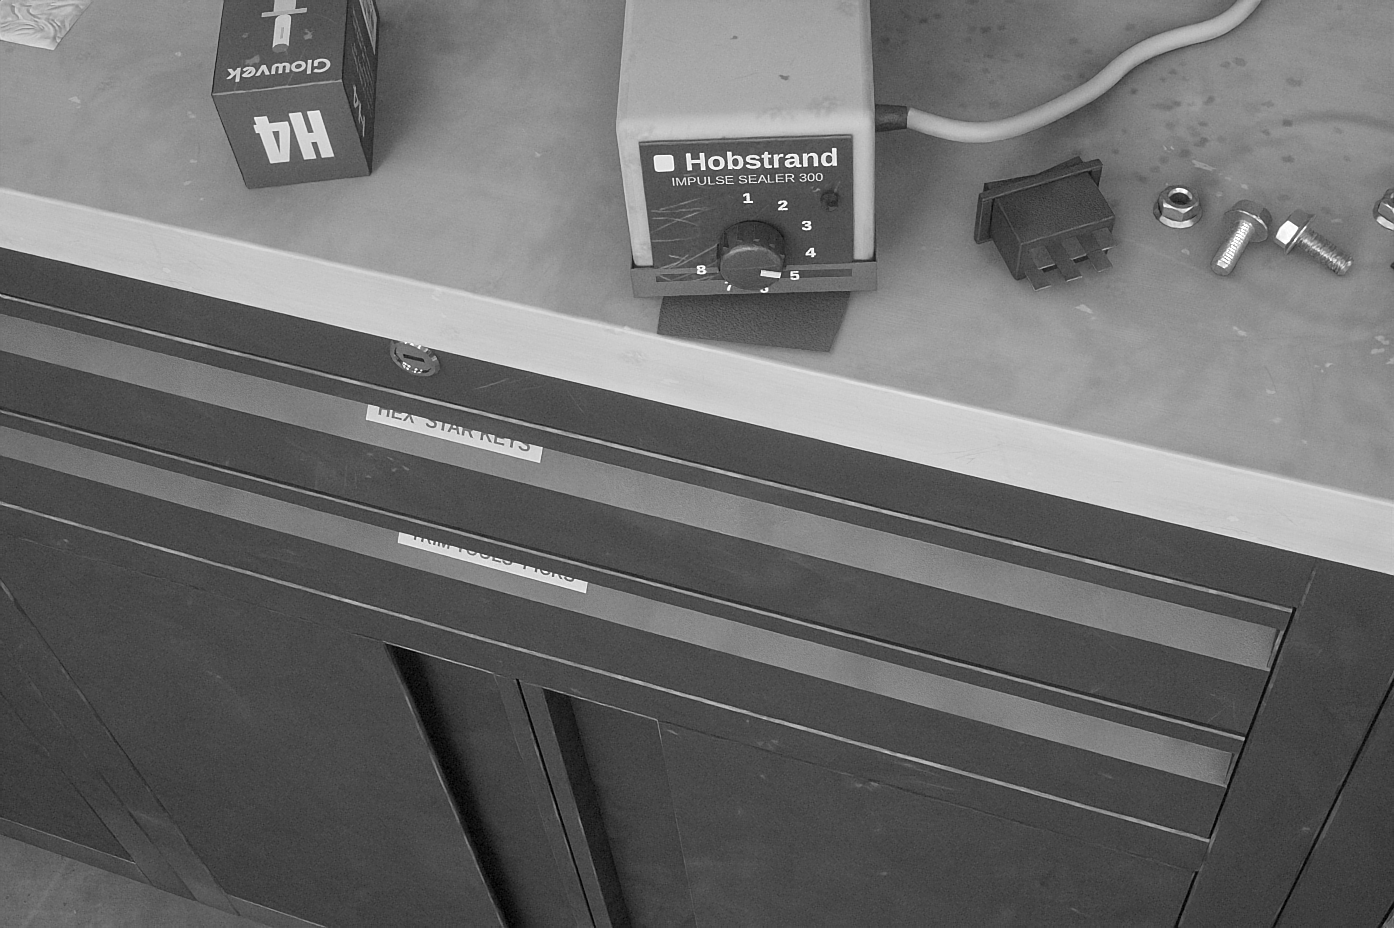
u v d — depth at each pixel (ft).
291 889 4.576
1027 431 1.990
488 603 2.898
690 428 2.303
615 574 2.679
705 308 2.104
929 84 2.309
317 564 3.002
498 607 2.897
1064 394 1.994
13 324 2.772
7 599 3.630
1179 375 1.998
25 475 3.124
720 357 2.076
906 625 2.507
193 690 3.678
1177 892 2.875
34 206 2.325
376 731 3.508
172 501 3.004
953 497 2.225
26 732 4.300
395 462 2.637
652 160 1.933
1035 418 1.977
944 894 3.194
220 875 4.701
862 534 2.423
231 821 4.295
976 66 2.323
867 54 1.952
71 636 3.675
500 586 2.849
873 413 2.061
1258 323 2.034
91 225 2.314
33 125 2.391
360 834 4.039
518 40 2.420
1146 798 2.664
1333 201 2.137
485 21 2.449
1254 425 1.950
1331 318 2.031
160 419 2.784
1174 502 2.000
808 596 2.536
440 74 2.390
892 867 3.178
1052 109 2.194
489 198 2.244
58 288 2.572
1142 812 2.703
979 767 2.767
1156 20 2.351
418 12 2.471
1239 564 2.134
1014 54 2.332
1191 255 2.102
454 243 2.201
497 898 4.300
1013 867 3.009
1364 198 2.137
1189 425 1.956
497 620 2.936
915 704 2.678
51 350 2.758
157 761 4.127
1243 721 2.405
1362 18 2.326
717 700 2.892
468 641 3.037
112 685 3.824
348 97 2.180
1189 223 2.127
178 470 2.903
